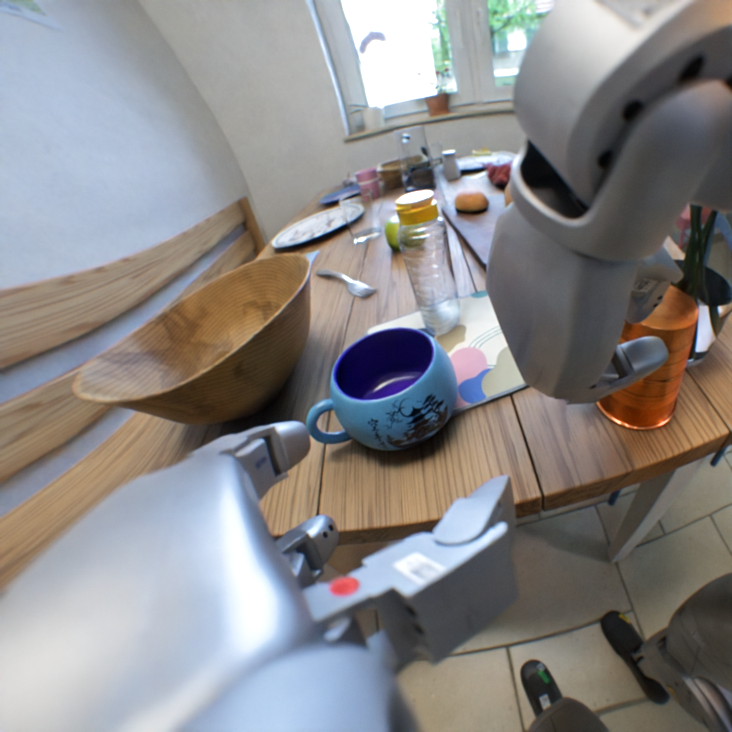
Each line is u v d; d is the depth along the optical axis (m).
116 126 0.825
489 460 0.272
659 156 0.065
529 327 0.141
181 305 0.354
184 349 0.353
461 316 0.420
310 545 0.147
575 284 0.113
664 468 0.260
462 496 0.251
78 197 0.702
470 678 0.633
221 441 0.119
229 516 0.056
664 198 0.077
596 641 0.659
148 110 0.926
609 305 0.120
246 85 1.165
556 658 0.645
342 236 0.751
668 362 0.226
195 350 0.366
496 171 0.852
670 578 0.738
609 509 0.937
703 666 0.314
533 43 0.071
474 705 0.593
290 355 0.307
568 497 0.252
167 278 0.835
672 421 0.272
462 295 0.463
